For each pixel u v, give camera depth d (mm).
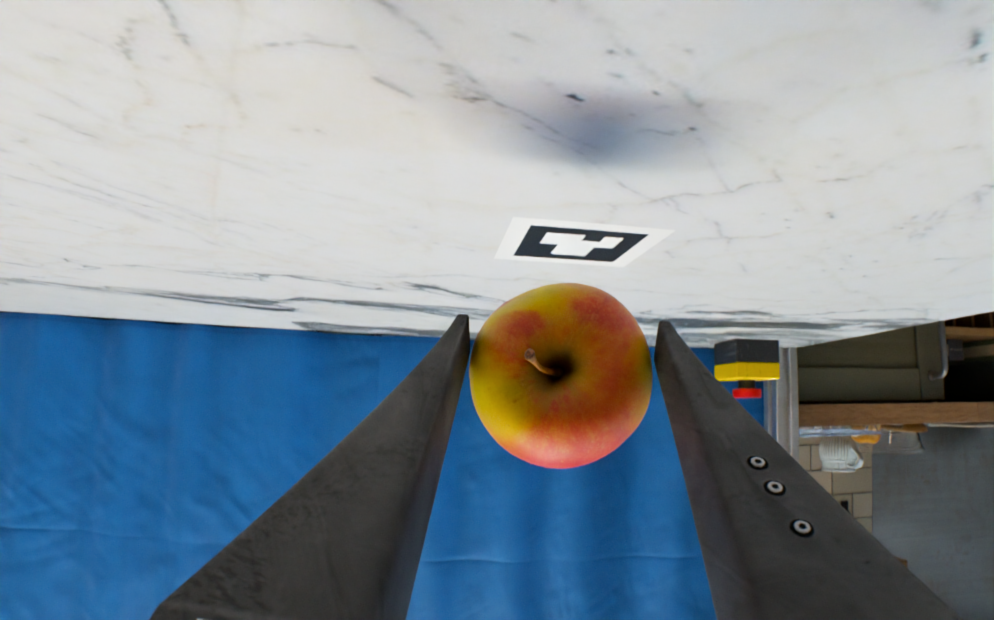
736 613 92
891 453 1624
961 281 387
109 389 785
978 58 135
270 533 97
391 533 100
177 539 754
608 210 278
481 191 259
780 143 196
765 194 246
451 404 155
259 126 197
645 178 237
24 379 760
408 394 142
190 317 736
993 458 1662
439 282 459
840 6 122
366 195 268
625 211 279
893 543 1572
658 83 164
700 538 119
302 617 81
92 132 197
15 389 759
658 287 450
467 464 827
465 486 821
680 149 208
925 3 117
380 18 138
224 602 82
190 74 161
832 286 423
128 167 232
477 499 819
